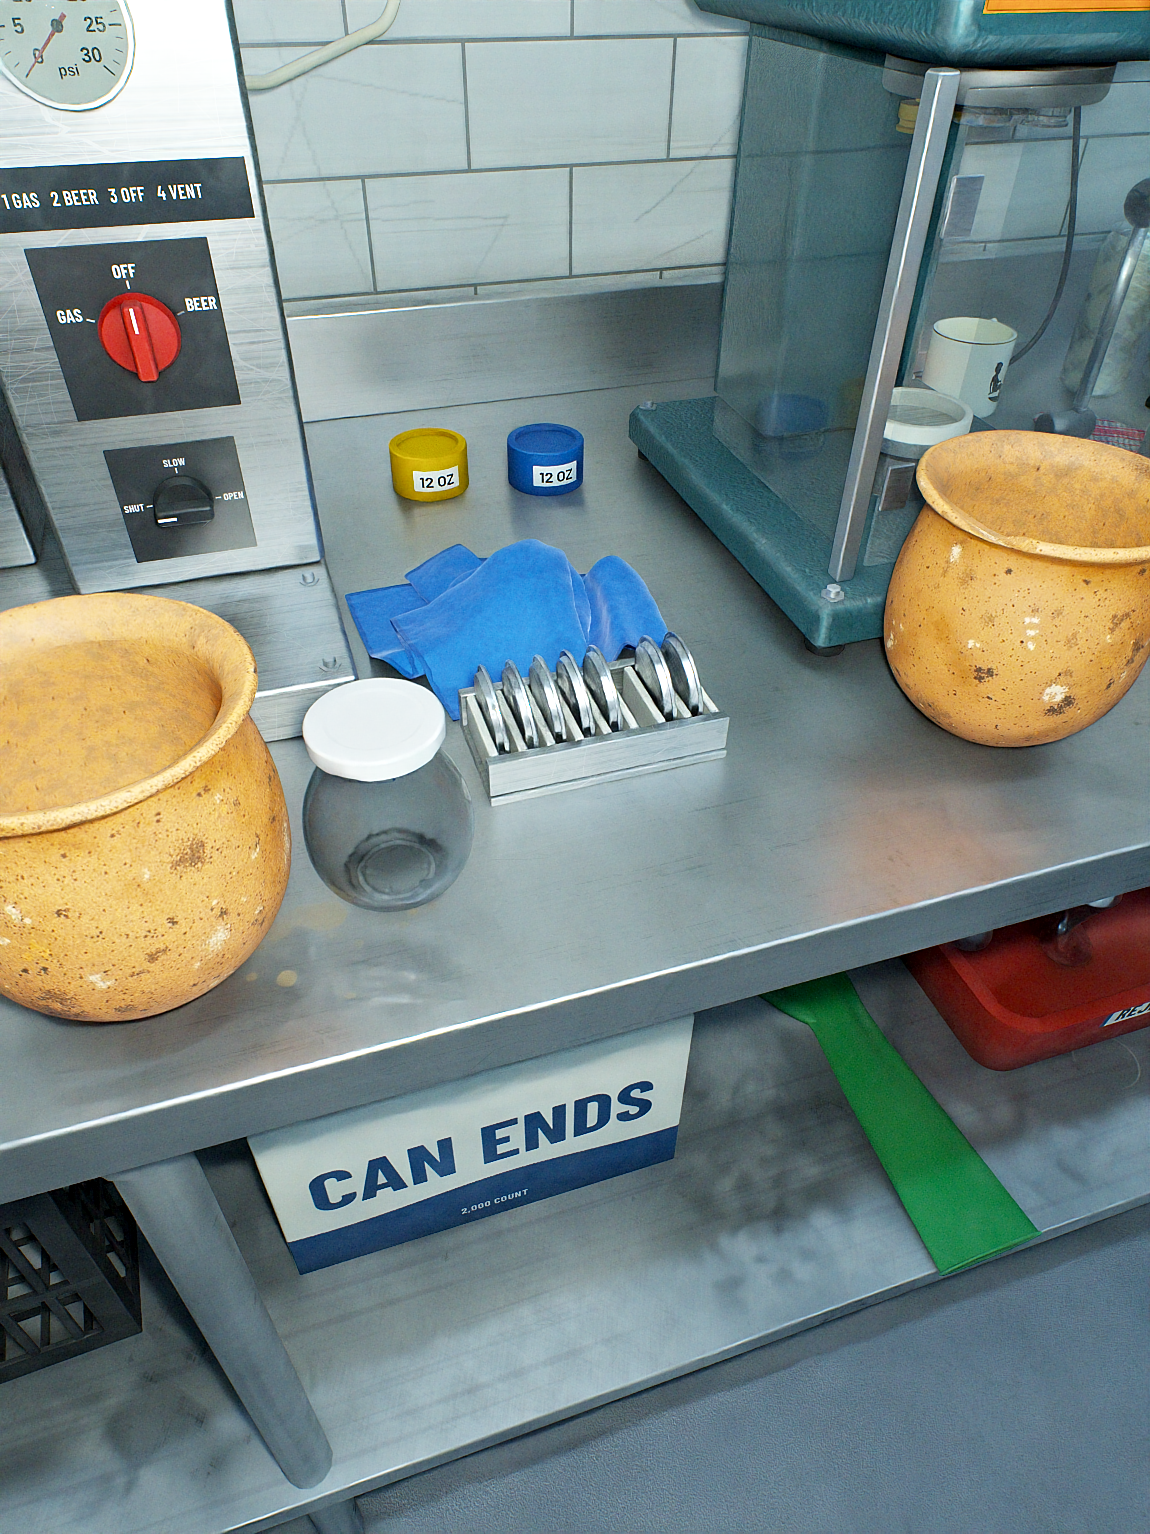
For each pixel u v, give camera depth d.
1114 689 0.553
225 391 0.619
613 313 1.027
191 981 0.423
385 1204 0.966
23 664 0.442
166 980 0.412
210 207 0.558
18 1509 0.857
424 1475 1.097
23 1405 0.915
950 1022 1.218
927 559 0.557
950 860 0.556
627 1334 0.966
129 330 0.561
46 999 0.405
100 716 0.484
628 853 0.558
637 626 0.697
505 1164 0.990
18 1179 0.440
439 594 0.738
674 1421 1.139
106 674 0.465
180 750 0.503
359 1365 0.943
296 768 0.608
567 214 1.001
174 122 0.530
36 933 0.378
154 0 0.497
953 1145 1.099
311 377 0.974
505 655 0.682
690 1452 1.116
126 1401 0.918
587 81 0.935
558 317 1.012
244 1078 0.450
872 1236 1.038
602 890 0.537
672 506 0.872
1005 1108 1.150
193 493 0.642
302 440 0.656
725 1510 1.077
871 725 0.646
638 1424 1.136
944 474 0.575
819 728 0.643
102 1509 0.857
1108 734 0.641
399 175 0.935
